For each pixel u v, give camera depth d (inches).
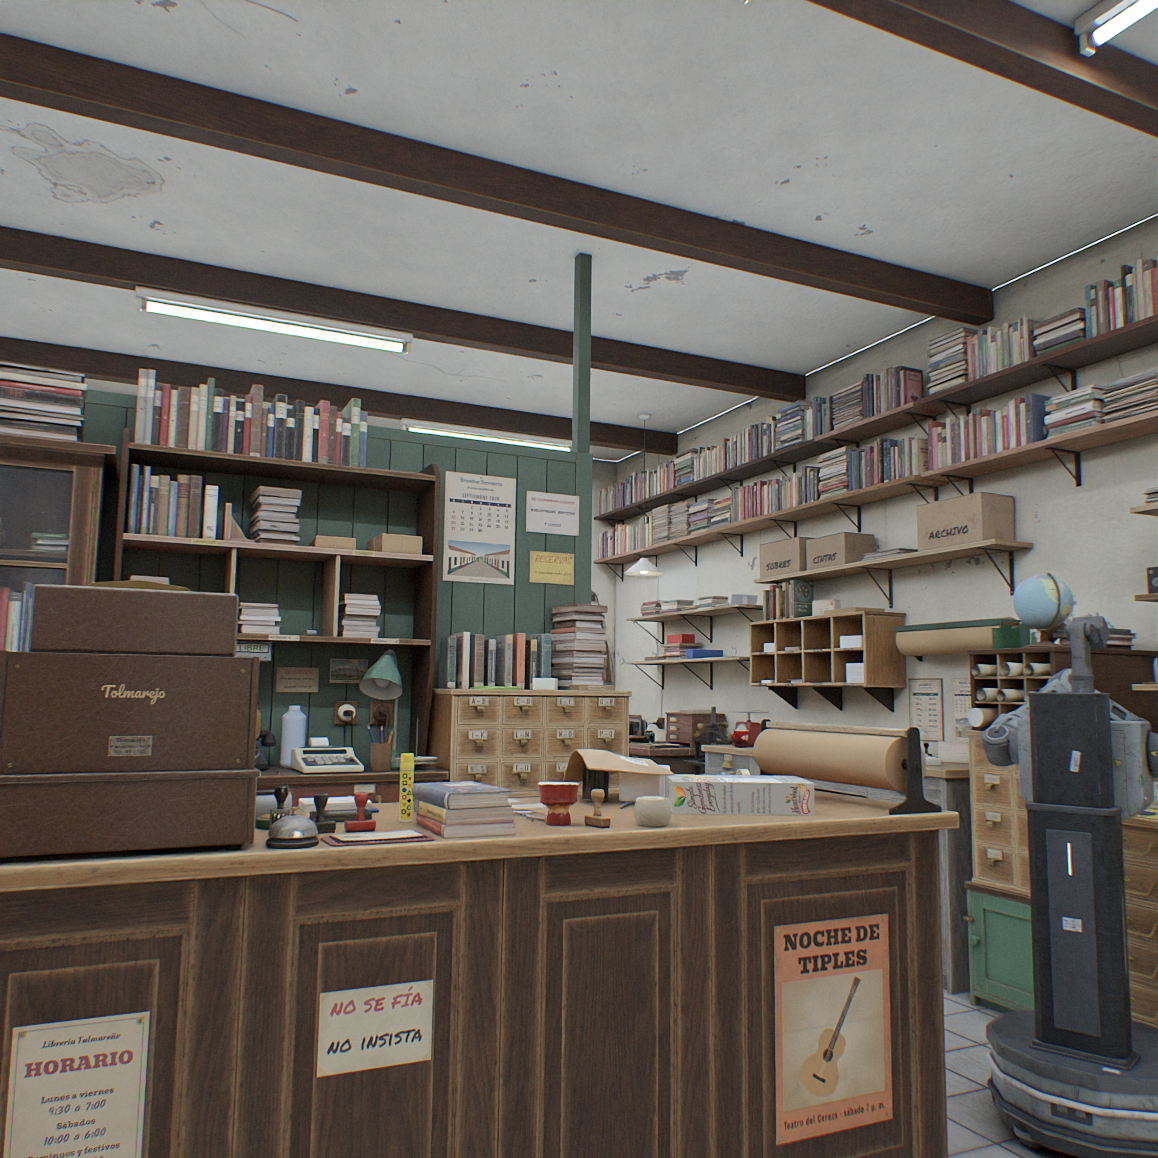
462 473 157.88
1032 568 173.79
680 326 206.43
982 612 183.43
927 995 85.76
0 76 115.26
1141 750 105.10
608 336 212.76
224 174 147.39
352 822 71.28
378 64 120.96
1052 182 146.79
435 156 138.41
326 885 64.74
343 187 150.79
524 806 88.29
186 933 61.08
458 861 68.76
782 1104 78.29
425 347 221.00
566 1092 70.59
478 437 265.59
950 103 127.50
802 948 80.58
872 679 196.36
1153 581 144.19
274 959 62.89
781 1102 78.27
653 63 120.12
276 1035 62.50
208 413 133.05
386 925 66.38
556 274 181.38
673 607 272.13
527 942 70.37
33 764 58.47
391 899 66.49
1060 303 171.71
